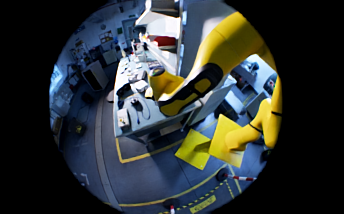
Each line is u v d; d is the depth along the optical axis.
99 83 1.701
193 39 0.478
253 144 0.861
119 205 0.355
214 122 1.297
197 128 1.251
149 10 0.256
